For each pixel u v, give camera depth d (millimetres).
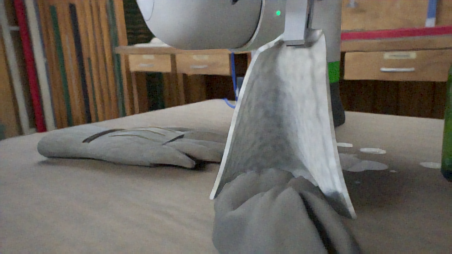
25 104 4175
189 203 355
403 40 1524
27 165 492
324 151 289
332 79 608
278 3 528
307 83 293
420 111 2443
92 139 494
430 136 541
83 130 536
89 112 3442
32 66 3888
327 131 281
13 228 328
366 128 599
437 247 273
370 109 2637
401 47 1532
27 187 418
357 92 2673
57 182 427
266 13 523
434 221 308
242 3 505
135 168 459
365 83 2627
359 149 495
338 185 281
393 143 515
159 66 2503
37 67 3736
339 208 294
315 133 296
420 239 283
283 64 310
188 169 446
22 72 4011
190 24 482
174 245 285
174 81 3460
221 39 524
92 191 396
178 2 471
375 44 1592
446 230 295
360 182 388
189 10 474
